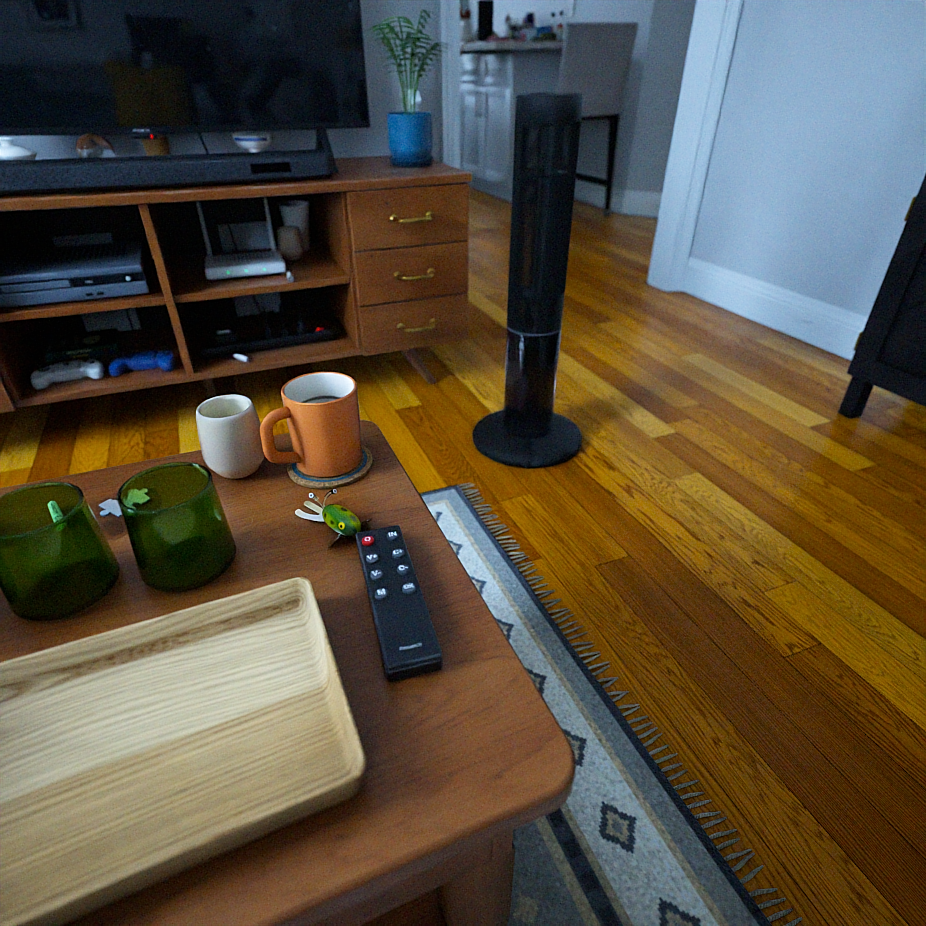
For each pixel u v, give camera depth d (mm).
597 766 857
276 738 426
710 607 1113
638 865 756
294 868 363
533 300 1350
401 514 642
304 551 594
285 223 1783
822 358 2031
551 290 1342
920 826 804
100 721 440
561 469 1494
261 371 1990
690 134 2351
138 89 1438
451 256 1659
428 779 405
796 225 2109
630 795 825
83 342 1692
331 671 451
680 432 1639
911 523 1312
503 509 1361
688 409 1747
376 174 1551
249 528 625
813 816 812
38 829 381
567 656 1015
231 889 355
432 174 1546
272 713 442
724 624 1080
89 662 476
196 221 1758
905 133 1755
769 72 2094
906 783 850
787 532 1289
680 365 2001
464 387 1881
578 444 1556
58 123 1416
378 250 1578
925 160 1723
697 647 1038
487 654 489
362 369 1999
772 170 2152
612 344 2157
